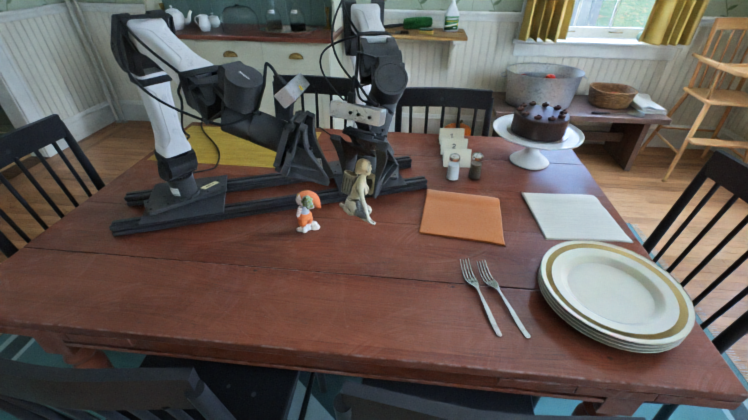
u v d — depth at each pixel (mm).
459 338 679
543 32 2570
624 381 614
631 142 2643
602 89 2727
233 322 704
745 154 2437
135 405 507
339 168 1105
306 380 1377
